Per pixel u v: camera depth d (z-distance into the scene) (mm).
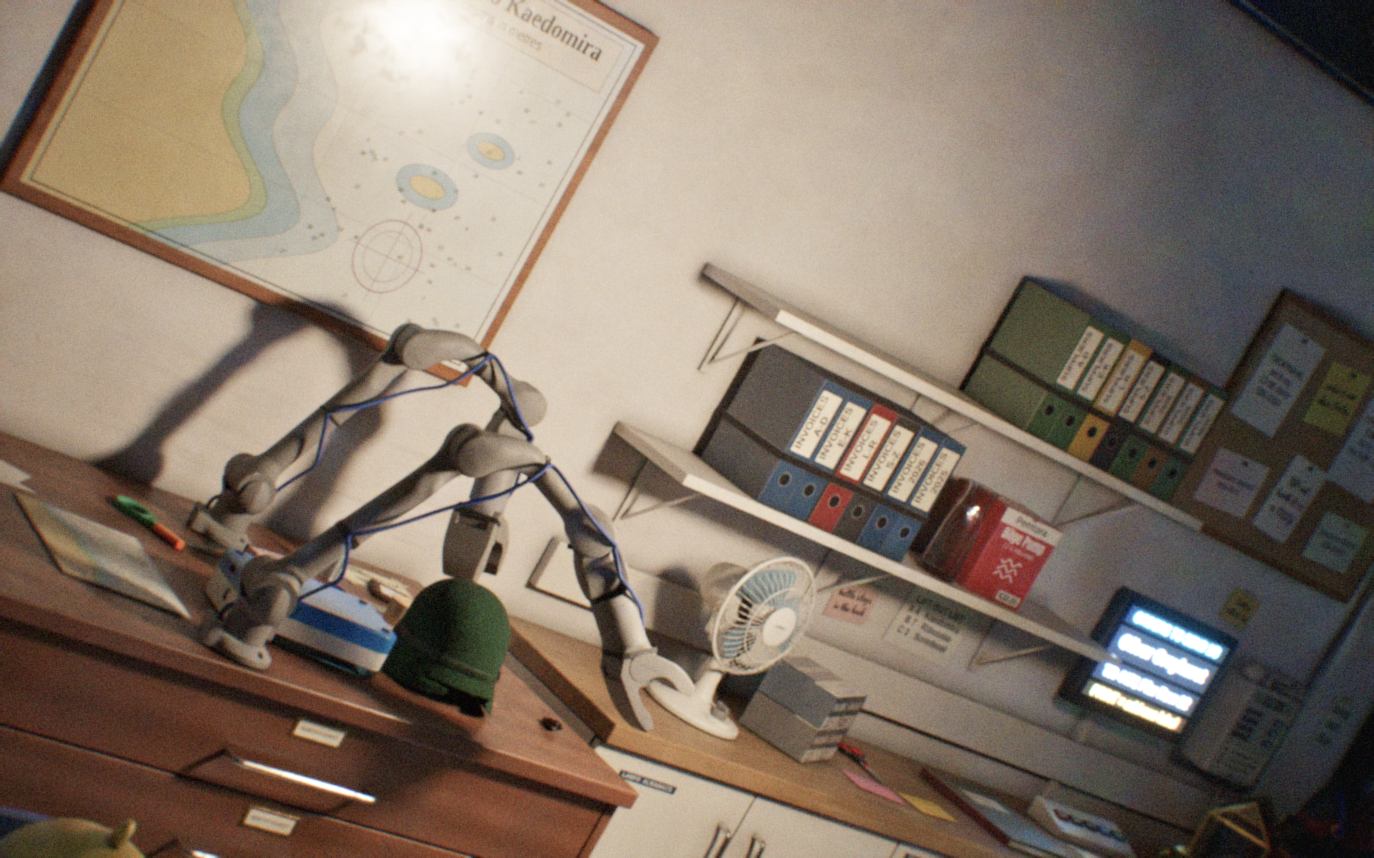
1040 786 6104
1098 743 6152
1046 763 6035
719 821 4942
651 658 3996
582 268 4842
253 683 3824
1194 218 5632
